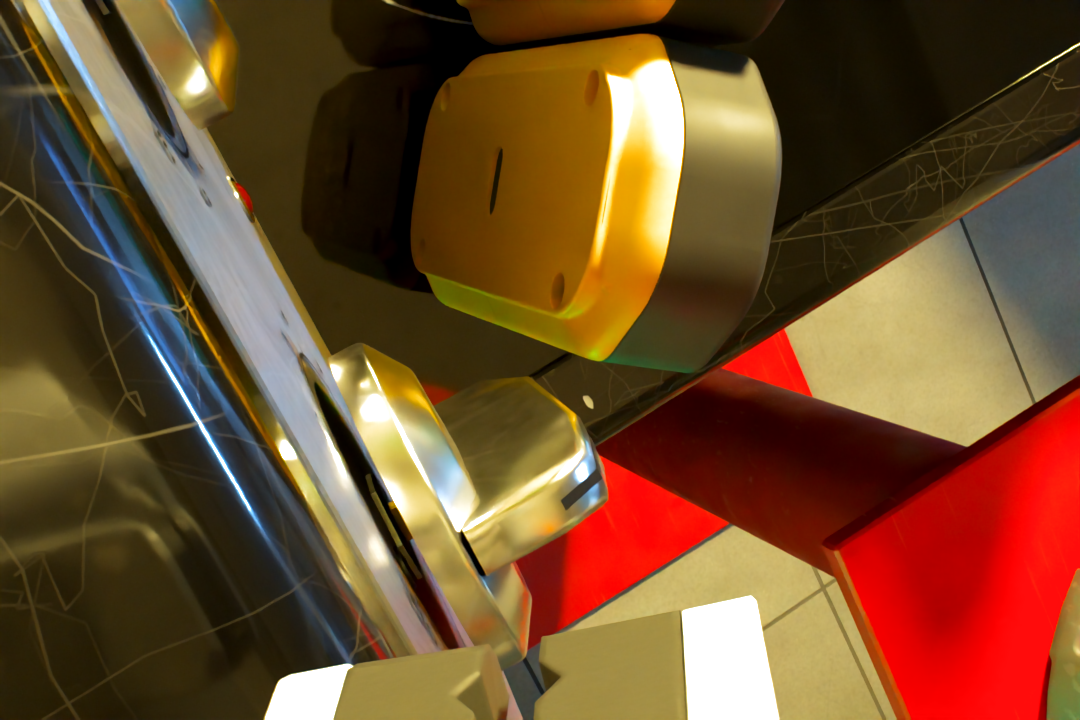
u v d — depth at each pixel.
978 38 0.462
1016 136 0.469
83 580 0.125
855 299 1.677
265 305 0.209
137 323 0.127
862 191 0.453
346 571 0.145
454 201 0.365
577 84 0.301
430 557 0.199
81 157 0.127
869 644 0.602
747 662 0.094
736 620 0.099
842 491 0.910
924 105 0.458
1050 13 0.470
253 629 0.131
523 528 0.201
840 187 0.452
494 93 0.348
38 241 0.121
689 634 0.099
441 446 0.206
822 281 0.452
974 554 0.608
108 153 0.133
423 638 0.182
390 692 0.100
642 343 0.296
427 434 0.206
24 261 0.121
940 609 0.605
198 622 0.129
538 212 0.312
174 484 0.128
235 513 0.131
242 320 0.167
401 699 0.099
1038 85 0.470
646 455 1.169
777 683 1.707
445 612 0.243
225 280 0.172
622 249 0.282
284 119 0.392
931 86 0.458
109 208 0.128
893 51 0.452
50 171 0.123
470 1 0.374
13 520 0.122
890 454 0.899
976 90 0.464
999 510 0.609
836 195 0.451
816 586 1.709
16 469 0.122
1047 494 0.617
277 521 0.135
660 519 1.614
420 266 0.385
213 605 0.130
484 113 0.353
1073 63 0.473
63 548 0.124
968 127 0.463
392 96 0.401
